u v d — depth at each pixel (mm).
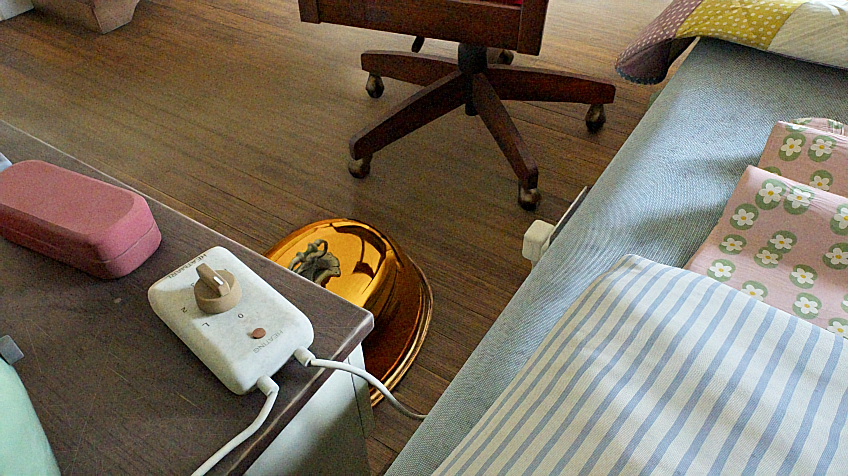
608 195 638
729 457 278
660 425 291
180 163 1672
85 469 427
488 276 1346
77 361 491
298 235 1229
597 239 587
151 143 1743
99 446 439
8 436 338
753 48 821
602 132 1710
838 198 538
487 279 1340
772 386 307
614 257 561
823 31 725
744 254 546
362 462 642
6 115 1873
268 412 443
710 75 787
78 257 539
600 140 1684
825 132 616
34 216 538
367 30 2192
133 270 556
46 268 566
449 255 1395
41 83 2002
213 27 2250
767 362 324
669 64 1011
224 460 428
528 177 1406
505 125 1469
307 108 1845
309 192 1568
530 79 1627
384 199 1539
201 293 468
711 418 292
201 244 581
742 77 773
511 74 1616
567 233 616
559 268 569
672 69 1936
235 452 432
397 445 1074
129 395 467
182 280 500
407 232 1452
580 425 300
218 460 425
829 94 734
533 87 1643
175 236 590
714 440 284
